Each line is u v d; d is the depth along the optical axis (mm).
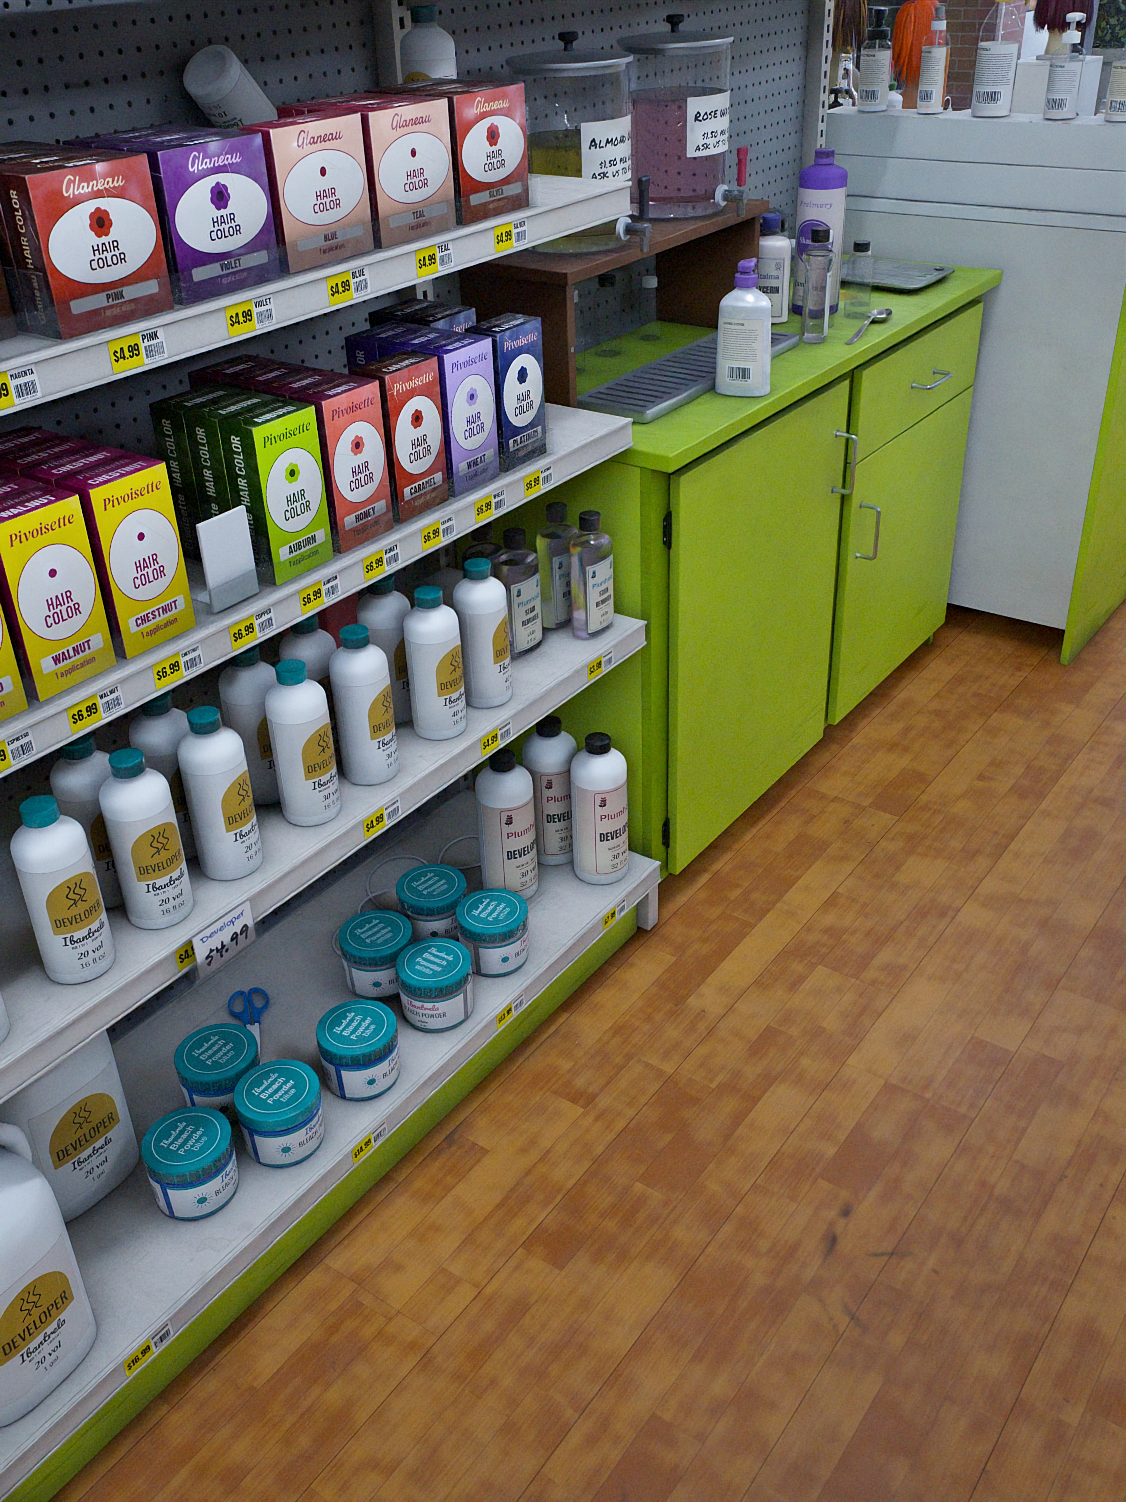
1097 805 2537
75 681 1251
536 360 1668
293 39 1698
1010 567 2969
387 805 1610
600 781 2035
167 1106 1771
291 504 1405
